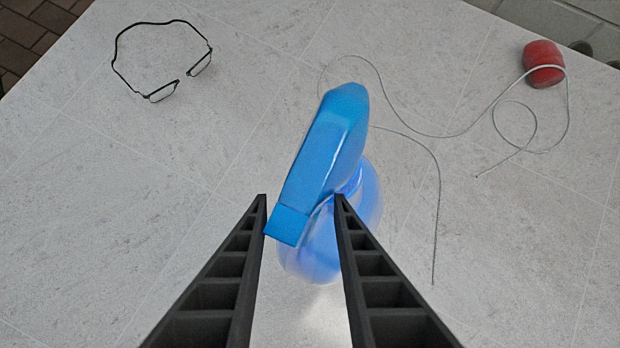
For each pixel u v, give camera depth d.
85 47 0.778
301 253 0.272
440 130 0.776
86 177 0.691
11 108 0.723
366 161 0.318
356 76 0.803
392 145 0.757
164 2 0.829
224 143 0.732
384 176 0.734
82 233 0.658
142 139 0.722
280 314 0.639
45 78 0.749
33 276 0.631
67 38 0.782
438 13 0.875
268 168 0.722
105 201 0.679
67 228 0.659
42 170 0.689
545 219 0.729
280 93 0.777
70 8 1.687
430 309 0.119
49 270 0.635
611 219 0.739
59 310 0.617
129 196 0.685
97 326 0.613
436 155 0.757
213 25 0.819
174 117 0.742
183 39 0.802
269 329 0.630
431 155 0.756
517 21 1.497
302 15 0.845
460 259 0.692
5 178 0.680
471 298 0.671
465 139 0.773
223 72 0.783
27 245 0.646
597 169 0.773
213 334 0.118
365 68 0.812
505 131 0.786
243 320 0.119
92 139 0.715
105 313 0.620
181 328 0.117
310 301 0.649
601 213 0.742
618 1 1.284
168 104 0.750
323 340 0.631
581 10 1.358
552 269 0.698
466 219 0.718
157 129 0.731
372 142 0.756
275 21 0.834
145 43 0.792
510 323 0.662
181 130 0.734
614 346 0.662
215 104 0.758
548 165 0.768
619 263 0.712
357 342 0.120
